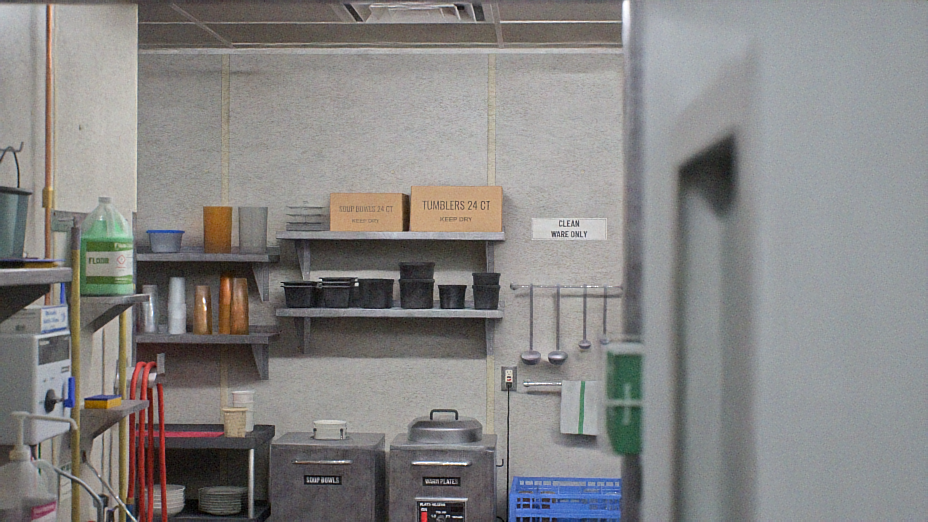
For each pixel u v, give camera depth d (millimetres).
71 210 4490
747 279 641
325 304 6718
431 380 6915
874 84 414
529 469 6893
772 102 595
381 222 6640
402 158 6923
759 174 629
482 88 6907
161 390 5137
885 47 401
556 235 6885
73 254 4337
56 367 3995
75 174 4528
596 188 6882
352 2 2306
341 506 6375
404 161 6923
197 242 6966
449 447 6351
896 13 389
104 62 4824
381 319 6926
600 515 6298
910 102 374
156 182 6976
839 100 462
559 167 6890
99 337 4783
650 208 1240
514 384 6889
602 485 6878
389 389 6924
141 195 6979
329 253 6938
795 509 537
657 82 1173
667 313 1072
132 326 5163
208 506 6585
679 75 989
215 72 6964
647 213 1274
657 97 1172
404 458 6363
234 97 6960
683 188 1000
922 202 361
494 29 6334
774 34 590
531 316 6816
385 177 6927
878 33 409
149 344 6976
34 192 4160
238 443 6371
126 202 5089
